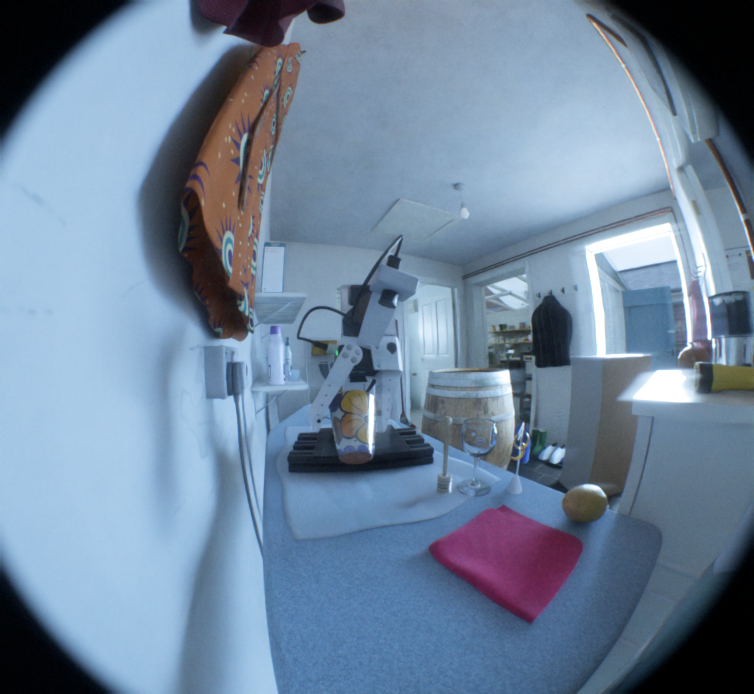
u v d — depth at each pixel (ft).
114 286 0.340
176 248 0.657
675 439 0.373
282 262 3.374
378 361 0.820
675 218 2.395
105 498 0.242
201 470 0.857
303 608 0.393
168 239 0.581
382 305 0.726
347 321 0.829
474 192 5.271
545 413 7.168
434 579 0.493
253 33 0.276
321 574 0.526
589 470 3.665
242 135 0.556
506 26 0.929
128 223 0.345
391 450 1.250
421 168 4.548
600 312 5.517
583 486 0.590
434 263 10.435
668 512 0.319
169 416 0.633
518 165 3.912
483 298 10.735
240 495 1.562
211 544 0.725
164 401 0.608
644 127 1.346
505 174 4.330
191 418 0.842
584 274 5.562
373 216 6.796
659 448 0.427
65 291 0.191
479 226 7.083
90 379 0.269
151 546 0.332
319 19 0.403
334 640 0.303
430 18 1.094
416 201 5.947
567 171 3.589
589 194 4.086
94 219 0.226
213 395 1.099
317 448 1.289
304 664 0.228
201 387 1.019
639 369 3.379
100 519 0.205
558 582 0.350
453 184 5.046
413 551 0.625
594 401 3.844
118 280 0.352
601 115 1.729
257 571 1.397
